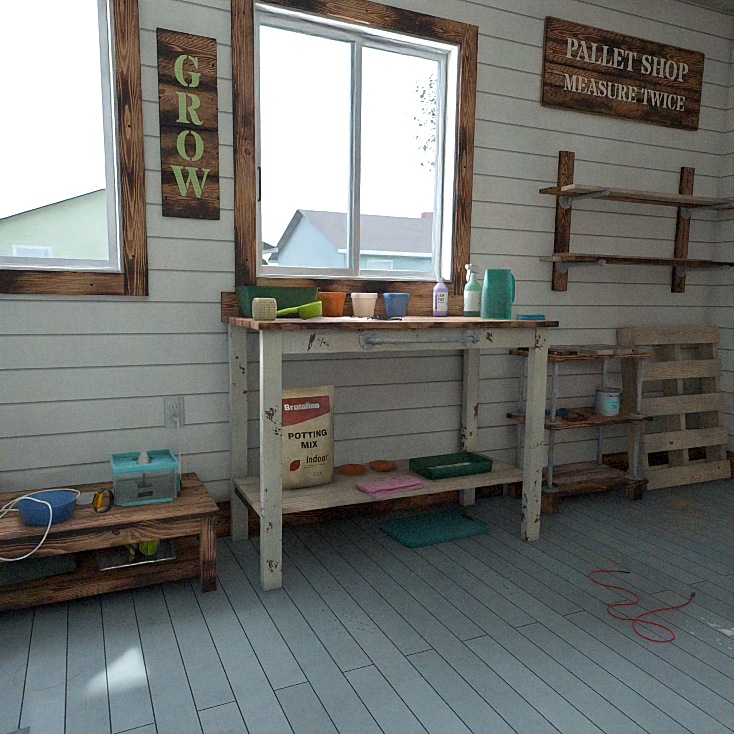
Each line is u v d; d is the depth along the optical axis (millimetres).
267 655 1657
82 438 2206
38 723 1398
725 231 3375
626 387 3160
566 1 2849
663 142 3194
